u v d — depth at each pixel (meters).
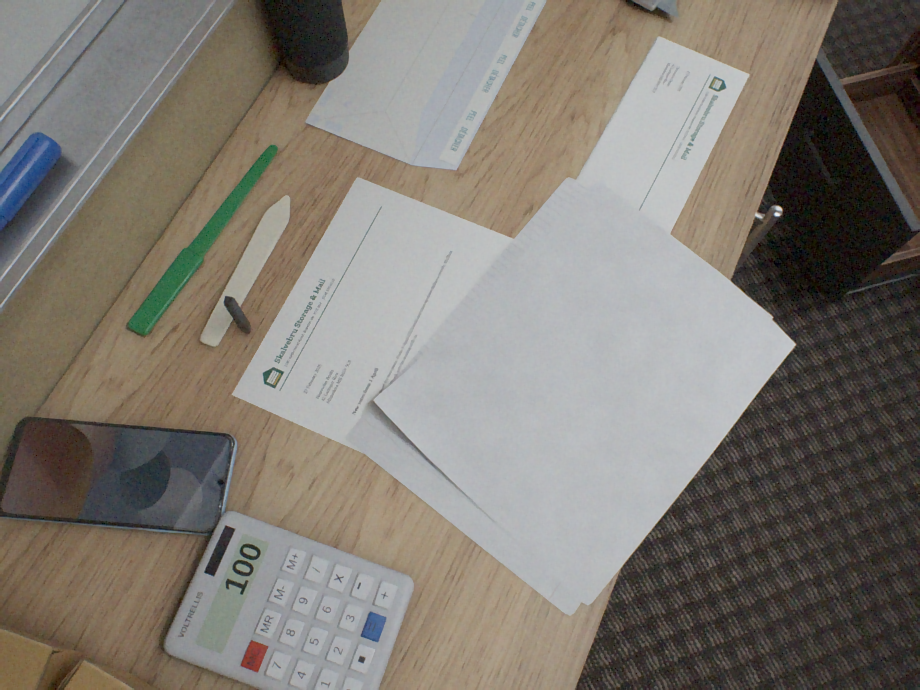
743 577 1.321
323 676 0.503
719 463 1.391
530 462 0.572
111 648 0.521
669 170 0.666
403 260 0.630
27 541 0.545
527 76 0.700
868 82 1.373
